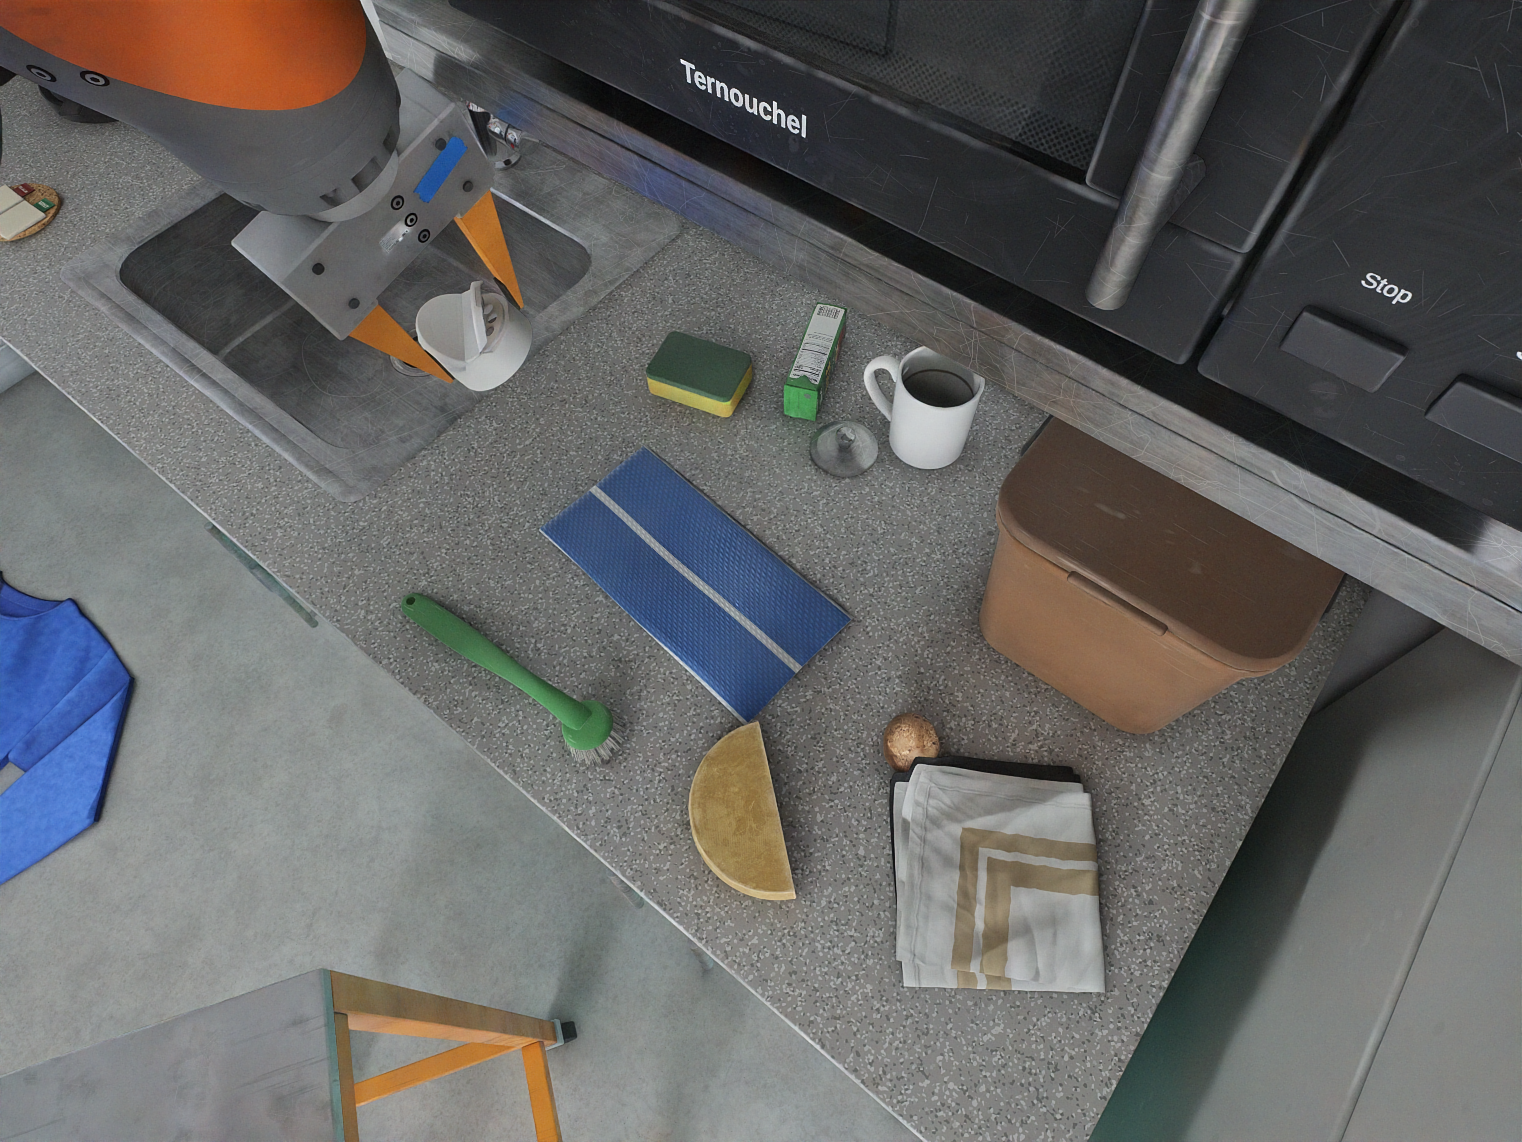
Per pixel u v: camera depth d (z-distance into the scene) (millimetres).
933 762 709
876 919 677
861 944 669
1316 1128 483
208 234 1115
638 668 782
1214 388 322
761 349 962
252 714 1735
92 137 1162
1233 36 189
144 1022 1474
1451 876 515
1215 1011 702
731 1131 1385
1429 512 294
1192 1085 657
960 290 348
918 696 765
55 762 1680
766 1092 1410
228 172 374
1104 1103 616
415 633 802
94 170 1129
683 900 686
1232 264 269
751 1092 1410
